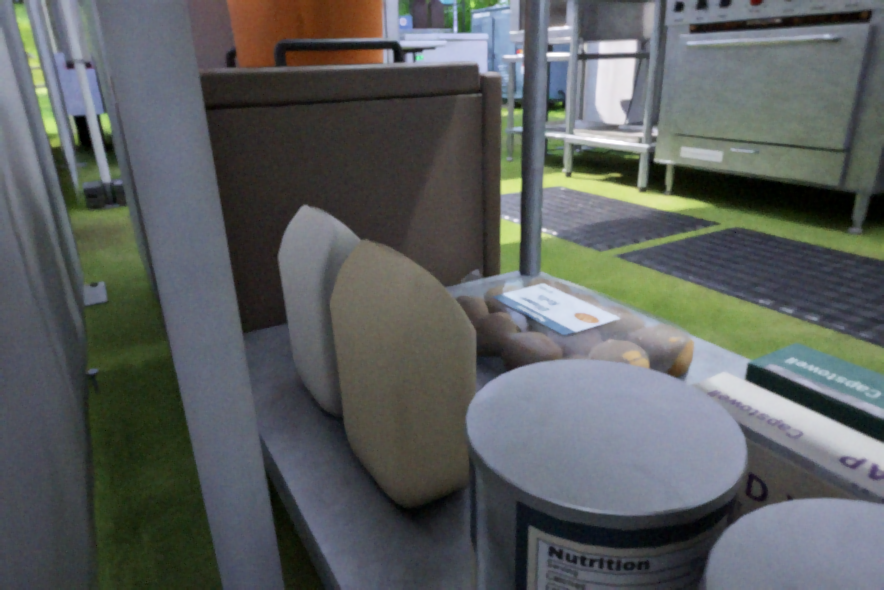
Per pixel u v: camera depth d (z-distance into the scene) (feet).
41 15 13.976
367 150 3.293
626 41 11.638
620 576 0.991
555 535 0.999
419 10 21.037
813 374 1.932
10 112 3.266
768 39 6.797
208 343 1.049
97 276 6.250
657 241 6.843
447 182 3.606
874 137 6.378
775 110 7.096
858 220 6.811
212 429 1.107
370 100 3.222
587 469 1.040
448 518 1.767
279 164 3.079
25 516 1.515
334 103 3.127
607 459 1.064
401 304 1.539
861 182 6.576
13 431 1.643
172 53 0.891
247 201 3.055
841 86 6.431
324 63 3.280
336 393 2.175
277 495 2.975
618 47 12.458
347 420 1.984
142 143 0.919
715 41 7.359
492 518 1.104
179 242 0.977
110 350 4.579
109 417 3.691
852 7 6.253
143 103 0.897
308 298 2.089
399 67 3.244
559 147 14.163
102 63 4.164
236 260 3.119
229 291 1.060
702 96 7.887
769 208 8.132
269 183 3.083
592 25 10.314
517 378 1.344
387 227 3.498
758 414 1.728
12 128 3.184
